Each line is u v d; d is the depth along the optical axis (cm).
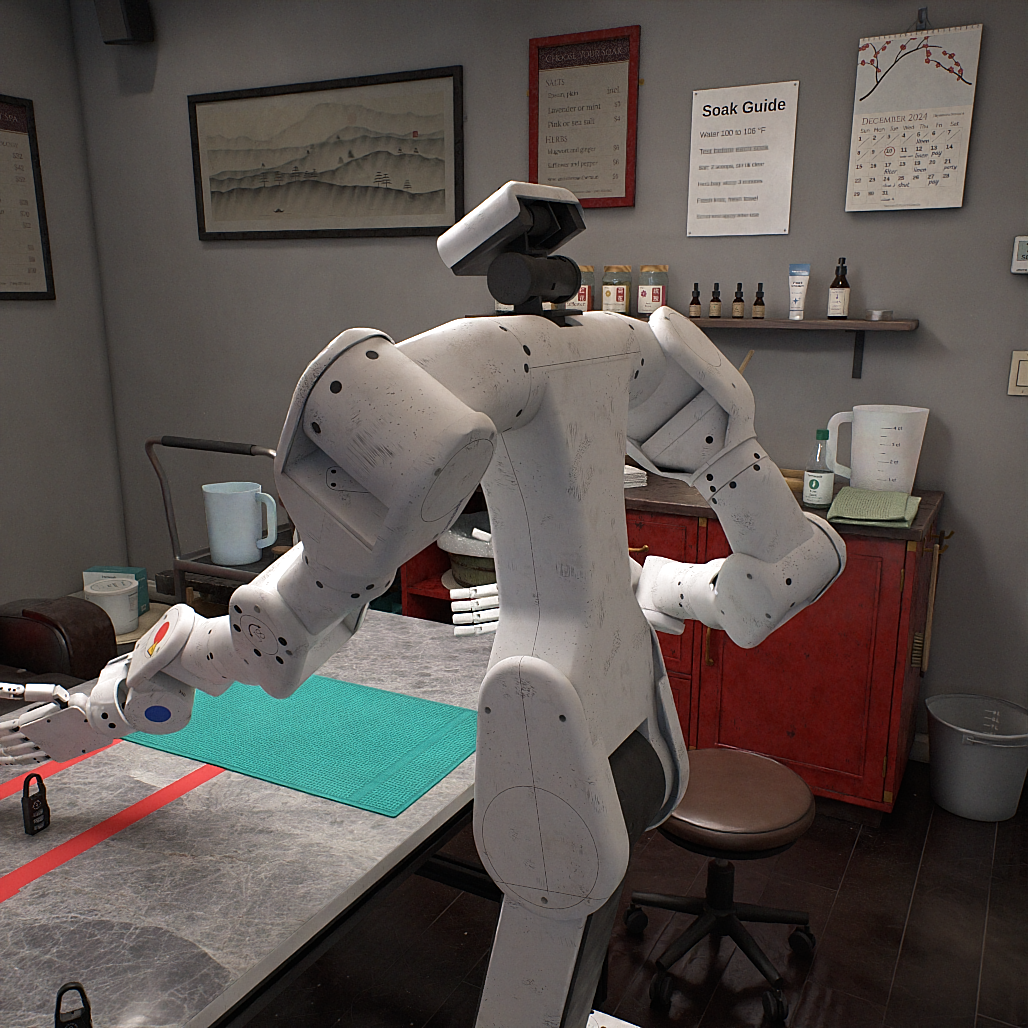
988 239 257.3
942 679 285.7
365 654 178.3
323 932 109.9
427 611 321.5
